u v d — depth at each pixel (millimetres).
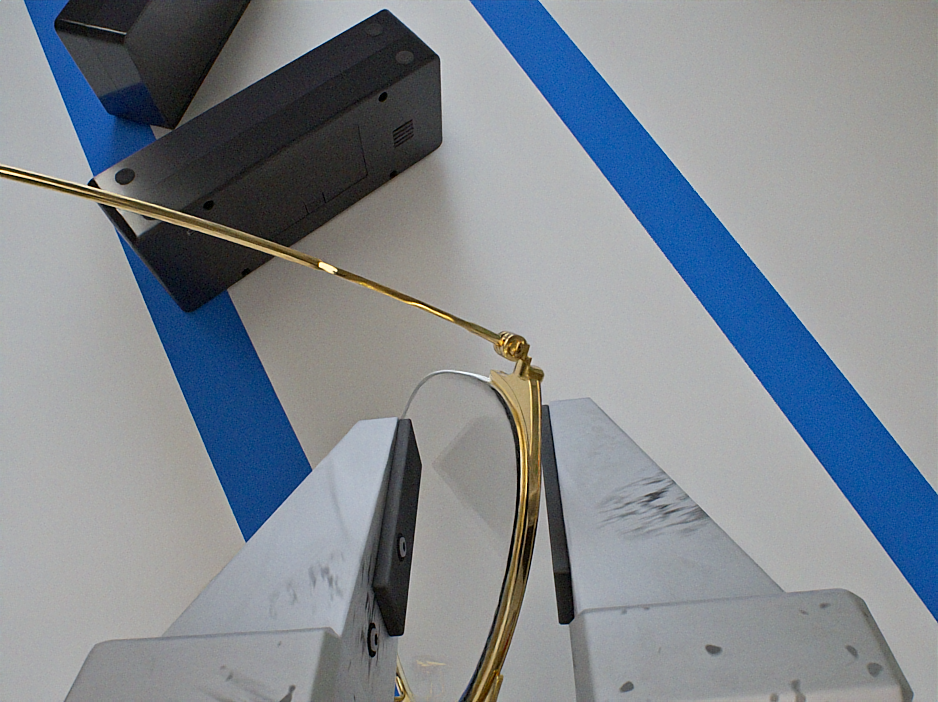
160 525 275
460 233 331
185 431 291
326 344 307
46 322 310
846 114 365
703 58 379
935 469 288
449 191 341
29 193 338
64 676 252
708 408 298
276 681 60
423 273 322
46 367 301
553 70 374
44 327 309
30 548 270
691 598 66
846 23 393
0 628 258
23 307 313
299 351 306
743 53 381
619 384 301
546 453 95
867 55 383
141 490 280
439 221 334
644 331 312
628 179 345
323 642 63
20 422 291
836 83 374
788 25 391
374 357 305
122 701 60
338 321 312
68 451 286
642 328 312
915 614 265
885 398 300
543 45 381
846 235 334
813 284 323
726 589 66
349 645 70
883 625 263
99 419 292
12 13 388
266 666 62
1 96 363
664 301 318
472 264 325
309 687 59
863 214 339
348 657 66
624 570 70
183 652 64
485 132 356
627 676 56
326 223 333
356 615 73
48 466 284
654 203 340
